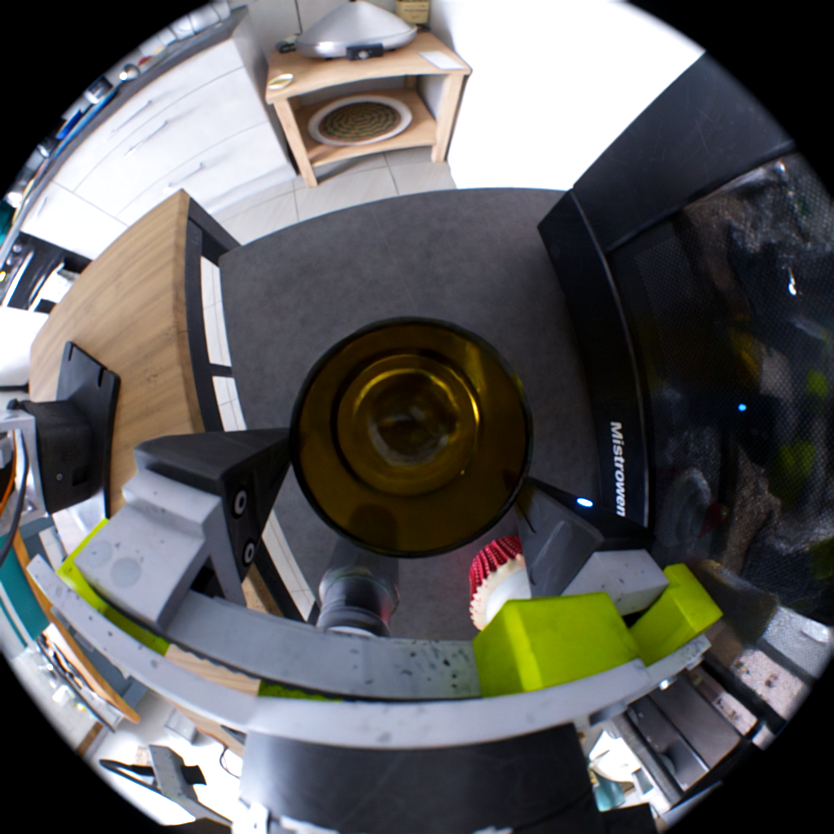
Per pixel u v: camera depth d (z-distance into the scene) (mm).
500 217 159
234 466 51
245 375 158
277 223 950
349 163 938
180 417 146
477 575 158
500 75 349
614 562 53
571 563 63
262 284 152
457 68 392
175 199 124
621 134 52
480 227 159
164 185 518
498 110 475
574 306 145
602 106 214
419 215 155
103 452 132
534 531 86
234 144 534
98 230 445
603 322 125
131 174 349
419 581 180
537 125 402
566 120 318
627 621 50
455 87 498
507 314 166
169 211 125
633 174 61
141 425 143
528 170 549
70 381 121
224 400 1014
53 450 85
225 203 880
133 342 136
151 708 872
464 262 161
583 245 115
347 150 796
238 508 52
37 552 220
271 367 159
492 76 374
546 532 78
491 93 439
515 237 161
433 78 606
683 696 62
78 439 113
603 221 93
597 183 82
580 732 243
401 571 178
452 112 637
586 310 135
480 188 156
